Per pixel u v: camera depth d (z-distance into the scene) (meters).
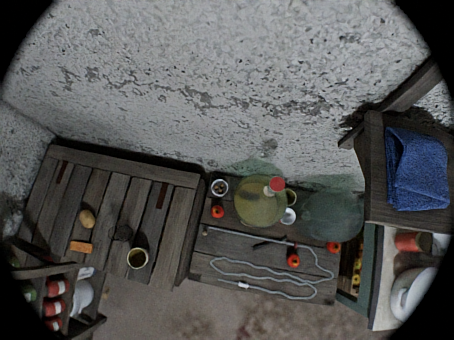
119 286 1.493
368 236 0.893
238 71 0.428
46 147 1.127
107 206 1.001
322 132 0.577
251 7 0.288
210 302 1.459
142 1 0.305
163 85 0.534
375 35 0.275
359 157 0.483
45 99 0.719
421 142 0.343
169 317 1.429
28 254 0.870
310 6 0.266
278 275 1.007
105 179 1.041
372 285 0.779
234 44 0.363
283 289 0.986
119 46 0.411
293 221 0.979
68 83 0.587
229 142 0.790
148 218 0.982
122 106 0.674
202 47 0.384
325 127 0.548
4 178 0.874
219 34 0.347
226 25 0.328
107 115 0.771
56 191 1.025
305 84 0.422
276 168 0.949
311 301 0.965
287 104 0.501
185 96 0.553
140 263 0.904
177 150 1.013
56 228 0.968
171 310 1.444
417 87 0.312
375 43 0.290
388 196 0.346
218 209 1.052
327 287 0.982
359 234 1.264
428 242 0.634
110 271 0.911
